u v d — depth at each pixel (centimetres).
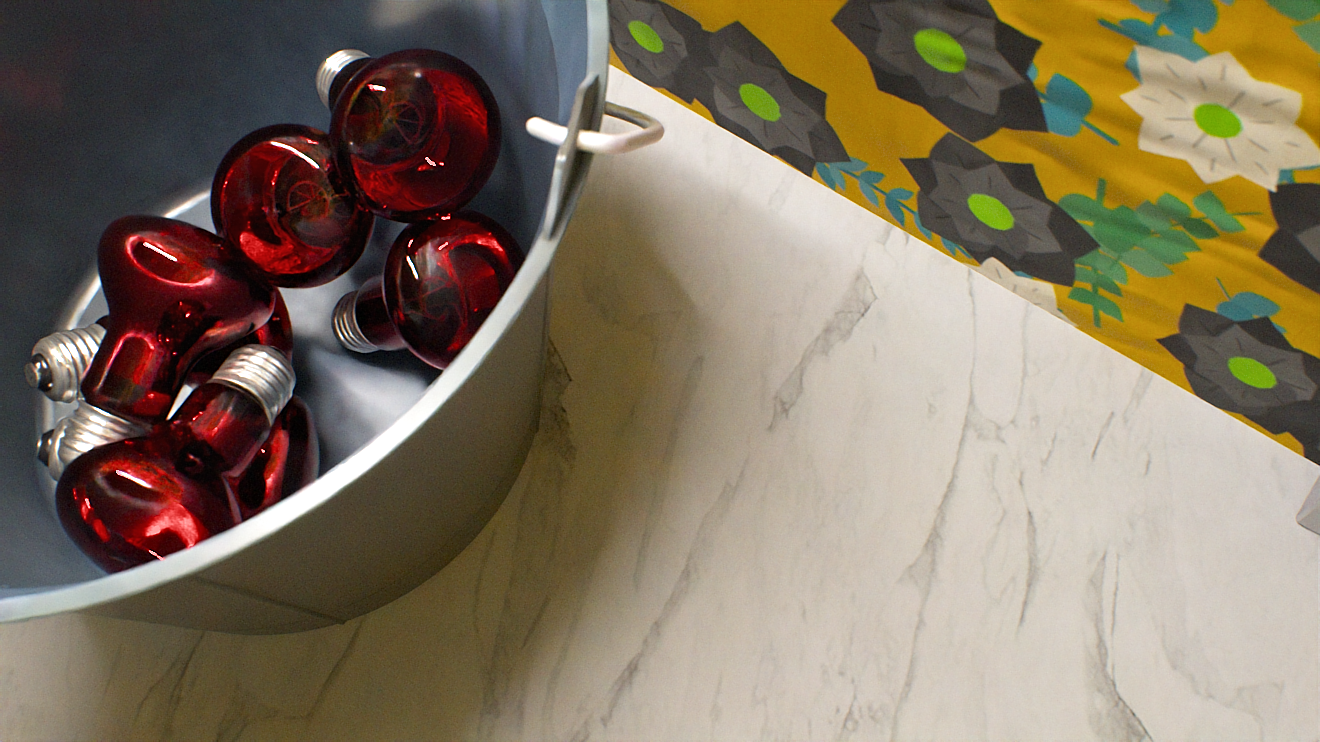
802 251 62.1
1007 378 59.1
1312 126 41.8
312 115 61.9
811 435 58.5
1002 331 60.0
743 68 59.4
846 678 54.4
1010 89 49.3
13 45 54.0
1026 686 53.9
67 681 55.9
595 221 63.3
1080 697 53.6
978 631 54.9
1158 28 42.5
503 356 41.6
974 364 59.5
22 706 55.6
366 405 59.5
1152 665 54.0
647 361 60.3
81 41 55.6
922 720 53.6
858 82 54.9
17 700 55.7
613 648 55.3
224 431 48.5
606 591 56.3
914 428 58.4
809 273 61.6
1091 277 55.9
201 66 58.8
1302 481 56.7
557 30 42.1
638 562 56.7
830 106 57.6
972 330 60.1
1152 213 50.1
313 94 60.7
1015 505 56.9
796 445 58.4
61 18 54.5
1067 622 54.8
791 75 57.5
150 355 49.5
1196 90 43.6
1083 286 56.9
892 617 55.3
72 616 57.0
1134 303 55.6
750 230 62.7
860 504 57.2
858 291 61.2
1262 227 47.0
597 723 54.2
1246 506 56.4
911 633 55.0
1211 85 43.0
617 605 56.0
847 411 58.9
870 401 59.0
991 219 57.0
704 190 63.6
